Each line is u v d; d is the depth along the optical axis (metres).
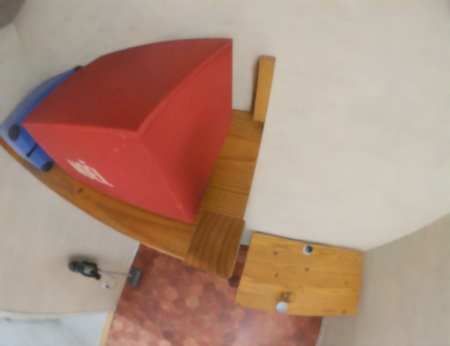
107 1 0.223
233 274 1.884
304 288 1.129
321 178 0.641
